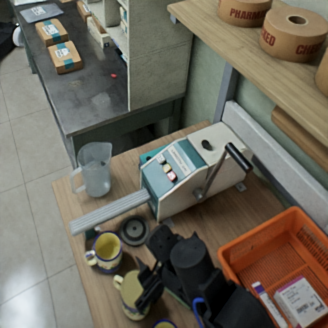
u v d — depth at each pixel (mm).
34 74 3016
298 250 1016
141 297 595
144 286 603
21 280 1714
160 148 1221
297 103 626
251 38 800
